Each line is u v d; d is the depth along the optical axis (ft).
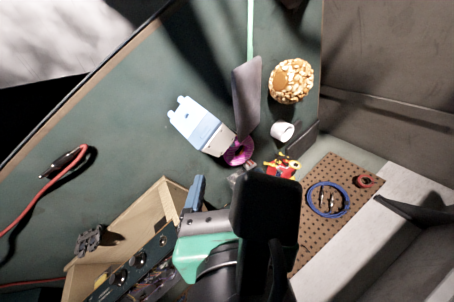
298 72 0.889
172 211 0.873
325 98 1.943
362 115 1.689
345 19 1.156
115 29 0.780
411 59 1.020
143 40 0.611
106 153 0.777
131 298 1.158
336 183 1.958
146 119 0.797
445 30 0.804
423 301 0.805
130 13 0.776
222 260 0.221
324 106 2.061
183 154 1.073
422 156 1.456
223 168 1.433
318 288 1.563
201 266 0.238
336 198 1.871
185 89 0.823
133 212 1.066
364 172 1.863
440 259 0.938
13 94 1.973
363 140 1.943
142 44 0.612
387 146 1.712
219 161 1.341
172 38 0.657
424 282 0.903
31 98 2.100
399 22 0.933
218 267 0.217
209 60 0.804
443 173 1.397
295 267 1.709
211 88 0.905
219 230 0.298
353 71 1.413
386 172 1.796
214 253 0.247
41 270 0.936
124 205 1.032
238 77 0.784
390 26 0.982
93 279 1.047
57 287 1.100
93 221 0.960
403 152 1.598
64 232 0.884
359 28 1.129
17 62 0.651
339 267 1.571
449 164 1.298
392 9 0.915
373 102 1.455
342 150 2.195
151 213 1.178
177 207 0.911
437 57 0.909
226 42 0.797
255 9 0.776
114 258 1.234
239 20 0.766
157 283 1.081
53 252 0.915
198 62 0.779
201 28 0.696
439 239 1.093
